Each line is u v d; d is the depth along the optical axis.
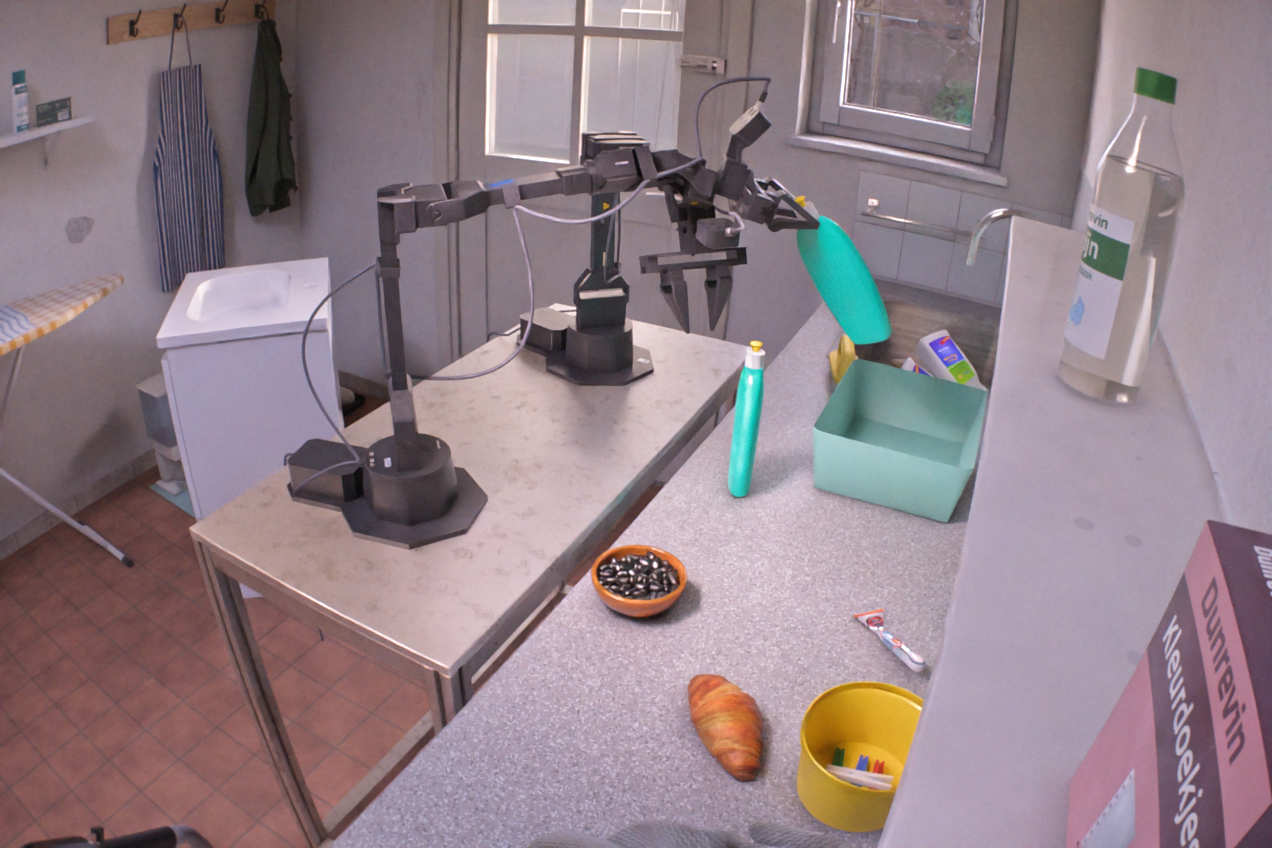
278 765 1.277
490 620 0.957
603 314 1.567
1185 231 0.708
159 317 2.742
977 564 0.404
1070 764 0.278
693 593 1.067
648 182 1.017
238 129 2.851
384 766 1.623
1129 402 0.596
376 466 1.093
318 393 2.074
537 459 1.294
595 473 1.267
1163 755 0.186
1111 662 0.331
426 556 1.057
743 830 0.729
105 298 2.484
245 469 2.089
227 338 1.915
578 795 0.764
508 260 2.932
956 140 2.183
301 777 1.329
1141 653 0.334
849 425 1.501
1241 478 0.432
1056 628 0.356
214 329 1.898
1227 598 0.178
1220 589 0.185
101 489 2.617
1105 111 1.505
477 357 1.624
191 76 2.509
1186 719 0.179
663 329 1.800
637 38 2.387
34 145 2.029
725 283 1.154
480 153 2.796
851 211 2.313
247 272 2.296
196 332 1.879
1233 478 0.449
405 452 1.076
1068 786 0.267
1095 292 0.566
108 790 1.523
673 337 1.763
